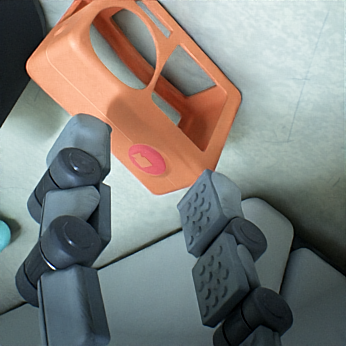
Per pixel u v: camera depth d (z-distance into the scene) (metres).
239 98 0.250
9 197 0.376
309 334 0.251
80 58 0.202
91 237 0.135
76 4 0.240
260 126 0.263
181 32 0.239
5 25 0.236
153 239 0.350
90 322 0.117
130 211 0.339
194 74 0.257
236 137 0.273
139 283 0.310
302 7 0.219
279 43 0.233
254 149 0.274
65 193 0.151
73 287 0.123
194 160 0.218
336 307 0.267
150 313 0.277
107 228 0.144
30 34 0.252
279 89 0.247
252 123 0.264
